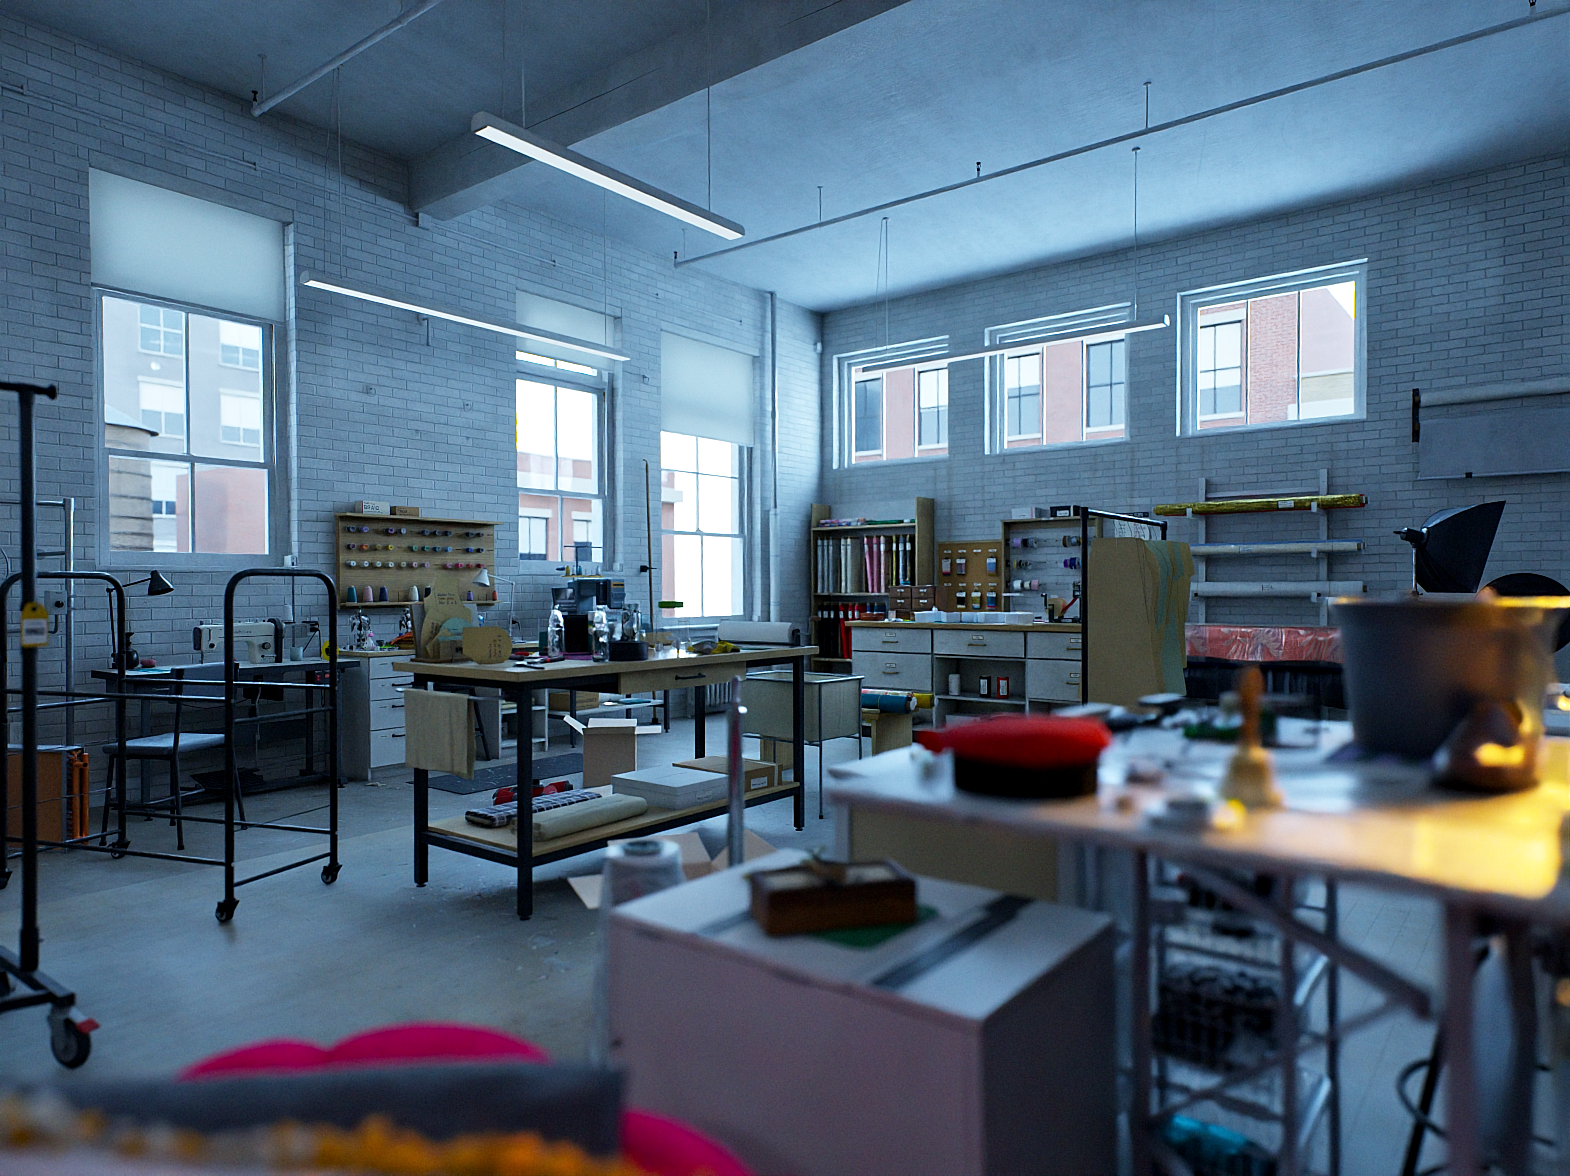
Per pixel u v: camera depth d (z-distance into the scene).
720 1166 0.944
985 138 6.681
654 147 6.792
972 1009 1.309
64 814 4.569
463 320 6.367
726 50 5.190
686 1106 1.603
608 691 3.964
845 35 4.816
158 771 5.780
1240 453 8.287
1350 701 1.568
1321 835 1.017
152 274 5.803
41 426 5.347
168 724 5.819
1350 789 1.234
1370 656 1.505
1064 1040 1.496
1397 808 1.130
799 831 4.862
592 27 5.354
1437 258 7.455
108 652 5.584
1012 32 5.420
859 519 10.298
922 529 9.873
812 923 1.588
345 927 3.533
